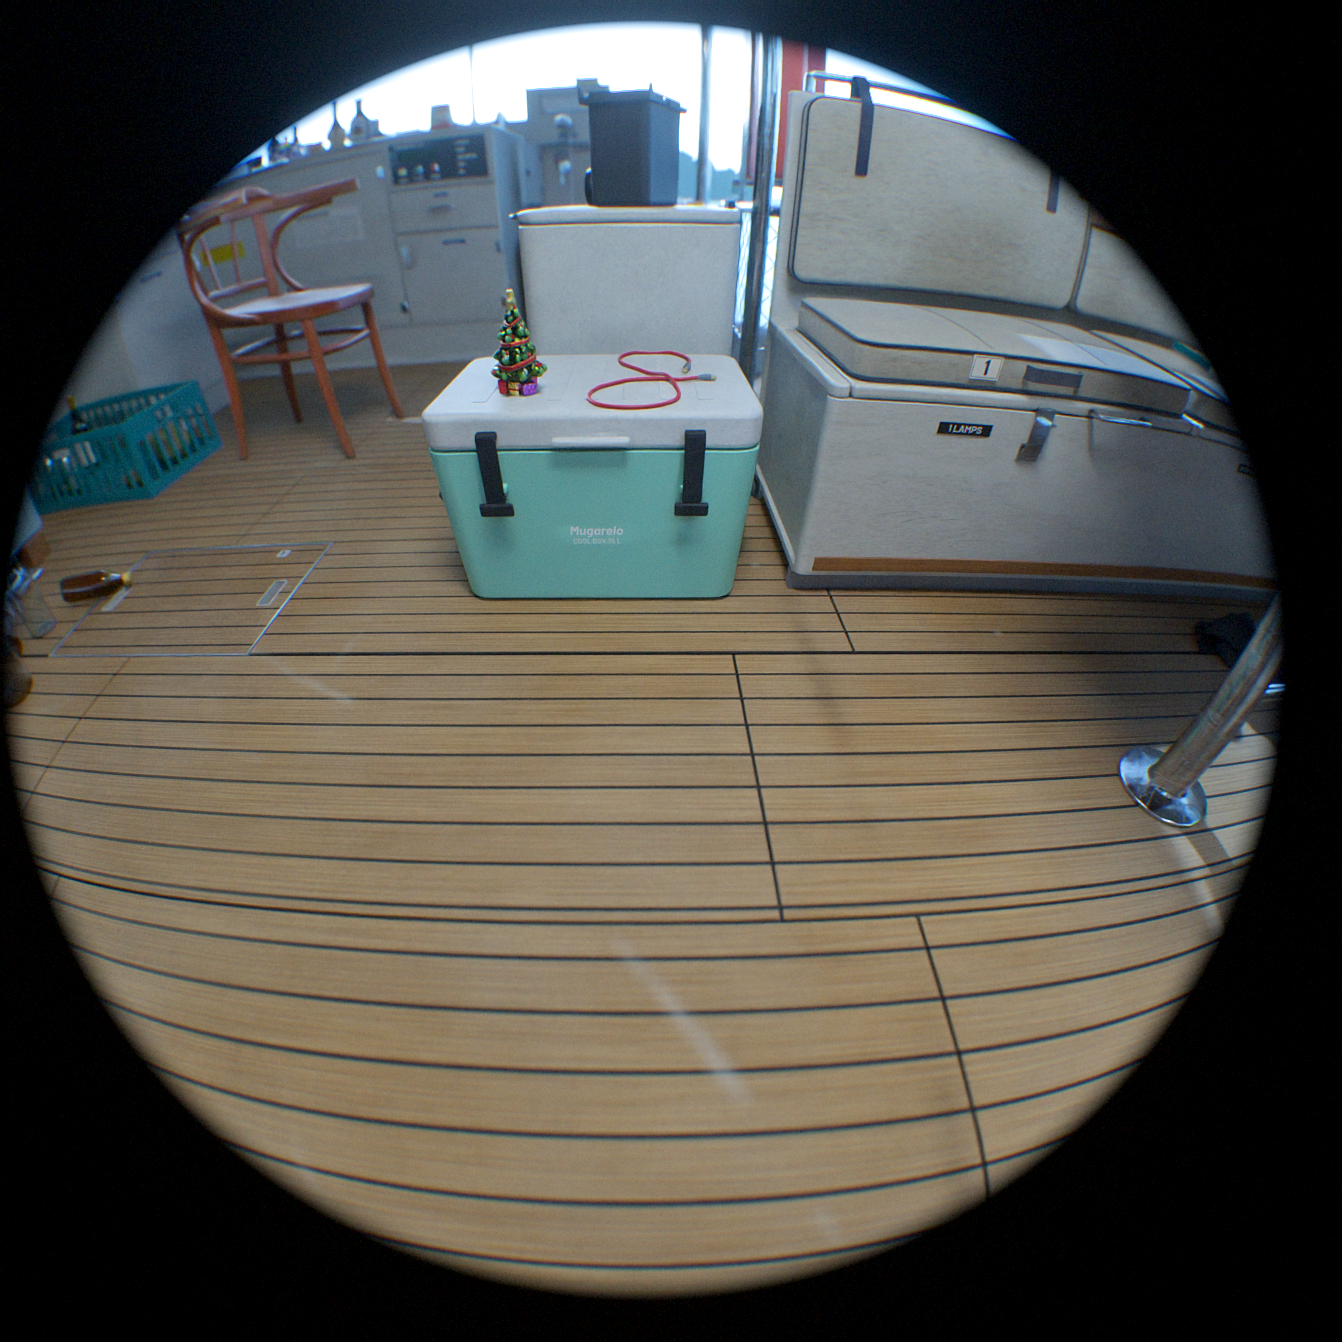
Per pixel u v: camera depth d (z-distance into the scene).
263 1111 0.452
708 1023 0.536
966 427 0.851
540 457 0.863
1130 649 0.967
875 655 0.952
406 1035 0.521
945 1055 0.503
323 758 0.784
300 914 0.611
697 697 0.877
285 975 0.557
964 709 0.857
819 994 0.555
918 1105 0.470
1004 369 0.797
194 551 1.240
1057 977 0.550
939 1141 0.444
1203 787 0.726
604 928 0.610
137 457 1.397
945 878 0.648
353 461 1.607
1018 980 0.552
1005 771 0.765
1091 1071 0.469
